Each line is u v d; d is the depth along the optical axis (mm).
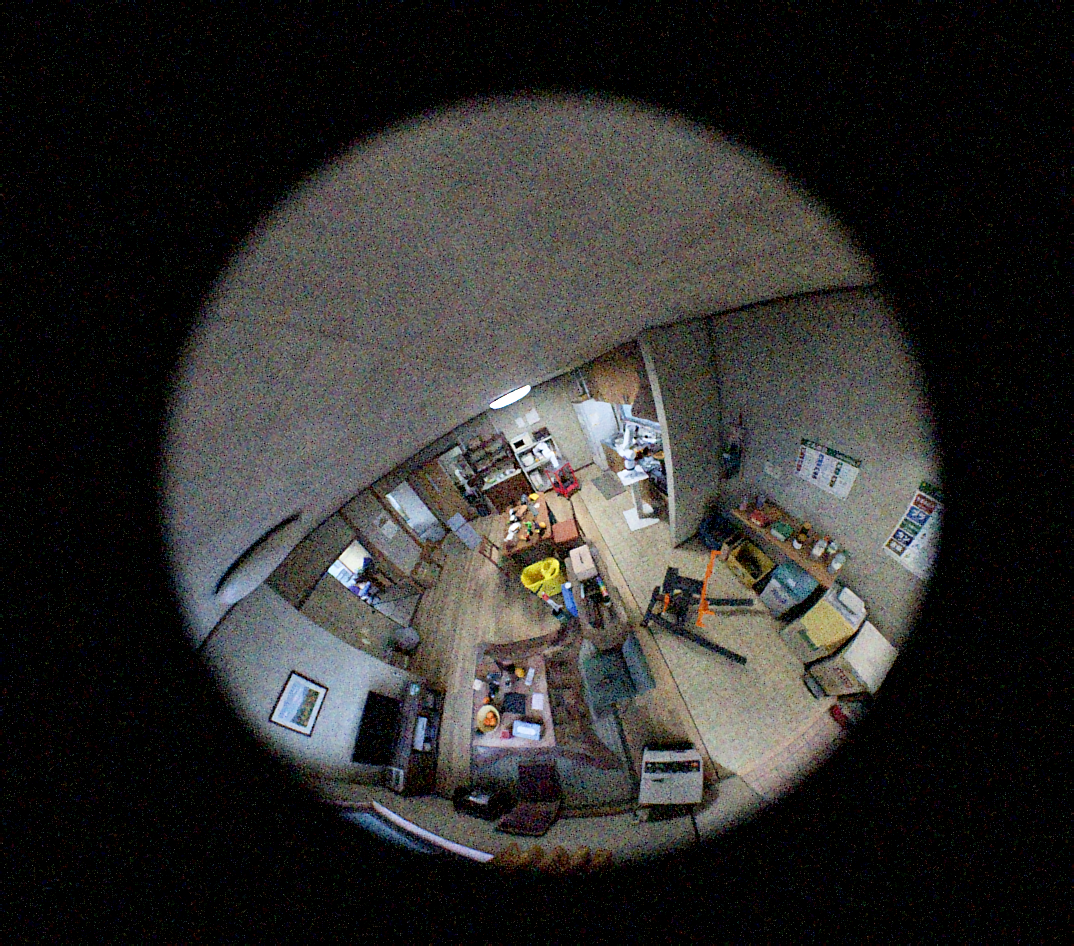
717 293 369
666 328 981
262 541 241
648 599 1691
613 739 715
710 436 1404
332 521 1978
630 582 1960
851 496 364
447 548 4327
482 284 144
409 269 78
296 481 243
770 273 166
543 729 770
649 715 789
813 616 459
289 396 89
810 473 642
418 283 98
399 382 268
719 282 268
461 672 1607
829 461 489
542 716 863
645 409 1681
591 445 4219
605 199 62
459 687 1432
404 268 74
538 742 684
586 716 943
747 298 438
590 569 1475
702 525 1857
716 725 485
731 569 1420
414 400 423
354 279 55
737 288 310
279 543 293
